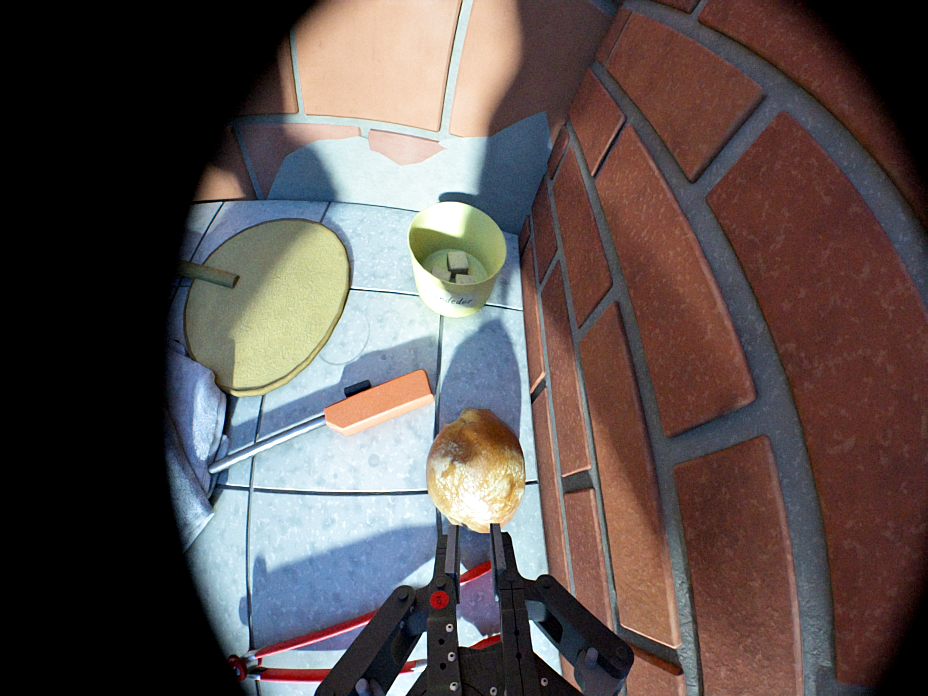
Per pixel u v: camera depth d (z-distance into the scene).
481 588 0.213
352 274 0.241
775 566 0.071
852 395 0.053
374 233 0.270
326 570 0.151
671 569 0.119
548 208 0.289
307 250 0.210
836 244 0.055
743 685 0.070
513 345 0.321
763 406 0.084
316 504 0.164
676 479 0.120
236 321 0.147
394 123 0.212
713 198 0.099
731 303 0.097
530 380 0.319
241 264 0.156
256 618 0.100
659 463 0.134
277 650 0.092
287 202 0.211
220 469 0.111
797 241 0.067
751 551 0.081
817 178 0.056
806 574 0.061
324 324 0.207
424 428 0.237
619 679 0.080
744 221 0.086
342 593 0.152
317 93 0.143
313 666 0.114
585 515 0.194
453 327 0.288
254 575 0.112
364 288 0.245
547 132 0.272
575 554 0.205
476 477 0.191
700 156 0.101
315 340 0.198
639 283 0.144
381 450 0.210
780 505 0.073
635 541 0.141
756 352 0.087
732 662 0.078
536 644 0.215
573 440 0.218
